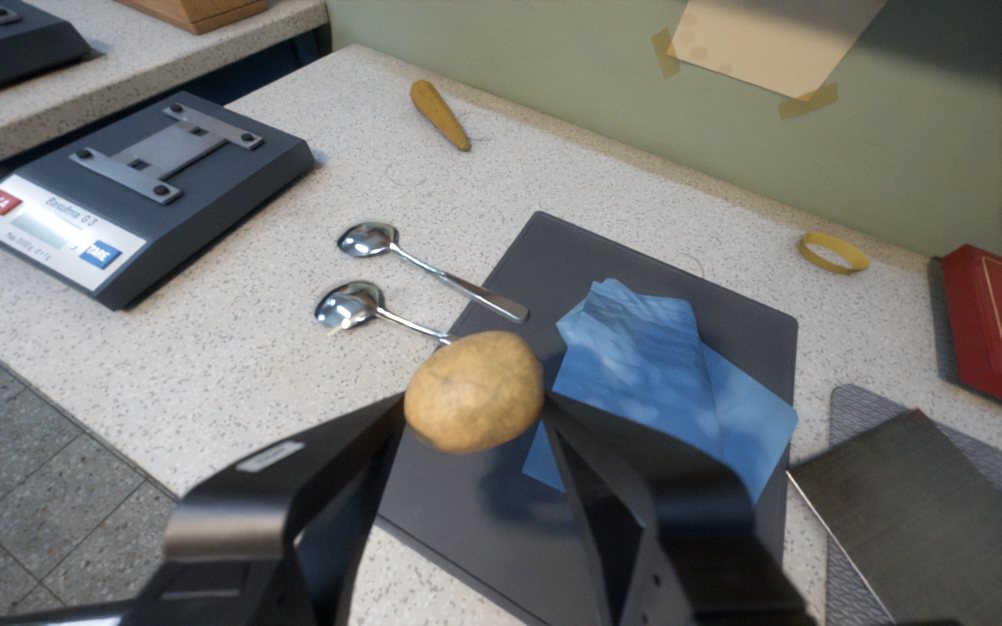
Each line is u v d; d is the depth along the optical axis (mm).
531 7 424
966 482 262
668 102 426
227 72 497
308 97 469
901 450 271
